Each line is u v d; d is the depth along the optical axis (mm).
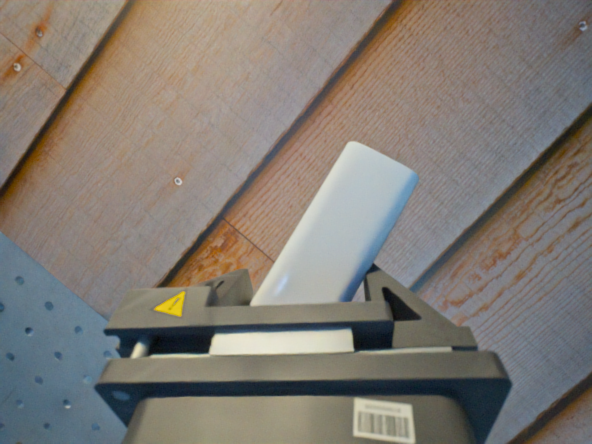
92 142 407
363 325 95
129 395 91
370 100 375
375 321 94
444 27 358
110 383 87
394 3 359
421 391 80
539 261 384
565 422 408
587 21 346
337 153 385
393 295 136
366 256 145
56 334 450
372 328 96
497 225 382
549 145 366
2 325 455
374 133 379
